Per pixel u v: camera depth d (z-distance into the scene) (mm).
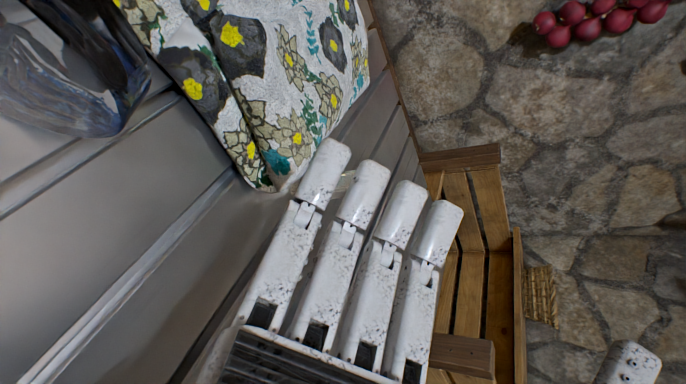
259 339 90
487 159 1041
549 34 842
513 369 1038
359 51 327
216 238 201
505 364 1057
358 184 136
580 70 941
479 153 1048
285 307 112
